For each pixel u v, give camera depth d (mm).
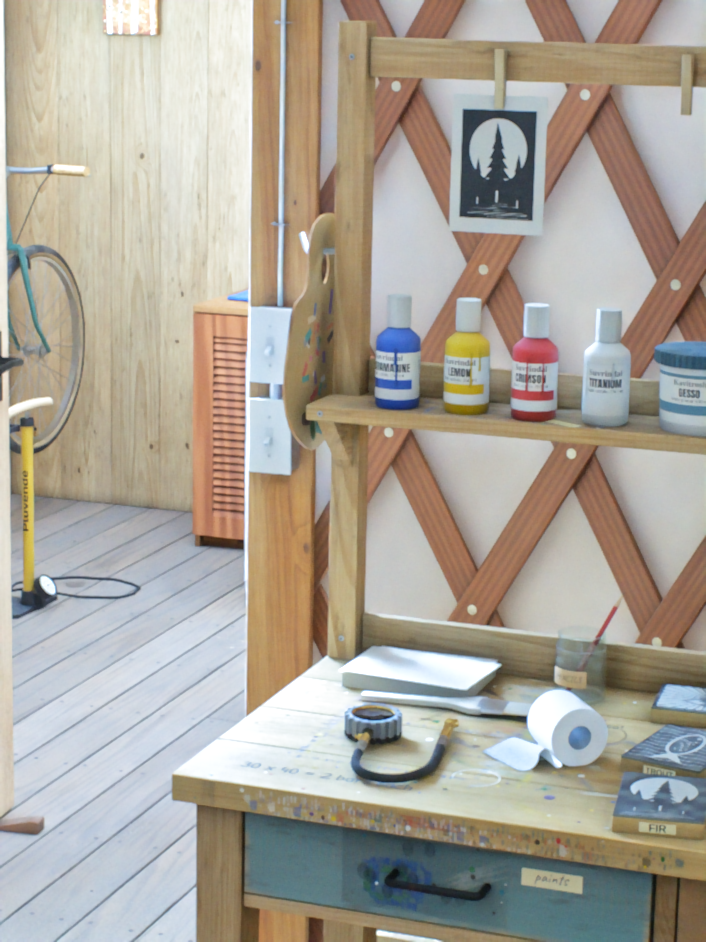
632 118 3211
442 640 3057
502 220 2890
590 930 2513
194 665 6077
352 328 2989
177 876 4641
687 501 3265
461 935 2575
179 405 7767
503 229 2892
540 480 3341
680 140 3180
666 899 2480
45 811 4990
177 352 7731
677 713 2835
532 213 2874
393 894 2588
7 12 7705
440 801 2556
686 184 3186
